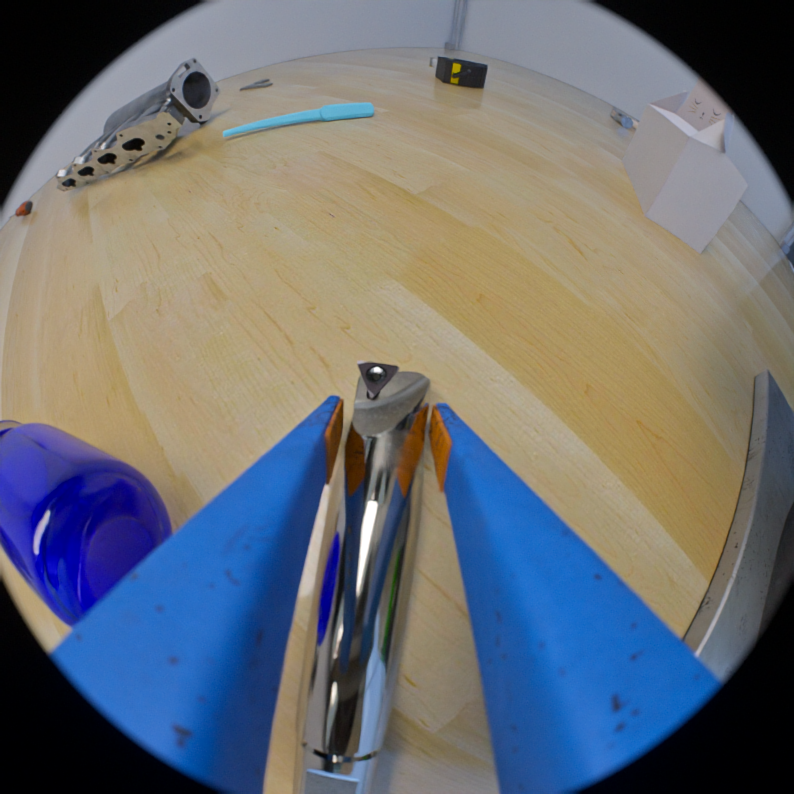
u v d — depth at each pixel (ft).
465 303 0.470
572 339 0.457
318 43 1.643
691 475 0.370
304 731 0.169
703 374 0.456
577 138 0.937
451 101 0.969
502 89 1.229
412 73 1.253
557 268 0.525
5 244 0.642
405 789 0.180
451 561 0.322
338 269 0.486
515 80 1.488
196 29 0.901
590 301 0.497
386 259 0.500
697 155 0.434
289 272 0.480
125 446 0.345
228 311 0.444
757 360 0.503
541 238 0.560
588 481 0.365
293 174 0.621
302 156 0.666
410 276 0.487
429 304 0.464
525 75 1.744
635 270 0.558
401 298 0.466
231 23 1.031
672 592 0.293
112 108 0.981
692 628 0.253
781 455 0.333
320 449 0.230
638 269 0.561
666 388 0.434
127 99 1.020
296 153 0.675
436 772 0.196
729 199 0.461
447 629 0.289
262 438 0.368
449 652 0.277
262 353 0.416
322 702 0.182
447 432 0.269
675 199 0.586
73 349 0.404
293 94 0.993
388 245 0.516
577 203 0.650
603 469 0.372
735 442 0.397
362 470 0.278
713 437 0.400
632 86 1.530
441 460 0.268
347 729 0.168
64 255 0.527
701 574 0.300
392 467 0.280
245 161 0.664
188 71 0.605
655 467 0.375
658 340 0.477
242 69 1.481
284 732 0.215
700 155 0.428
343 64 1.402
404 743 0.219
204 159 0.690
